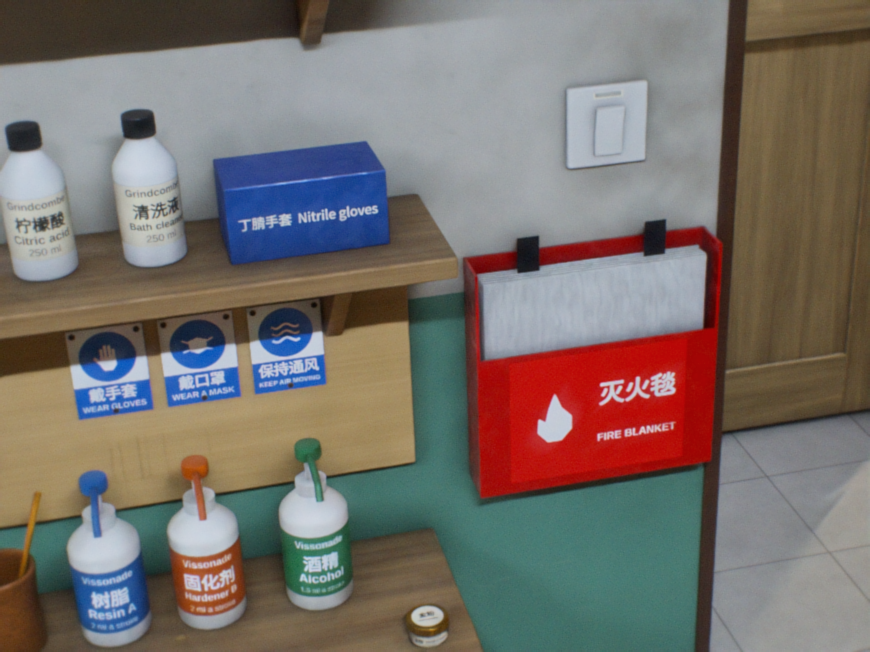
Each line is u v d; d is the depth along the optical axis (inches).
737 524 124.13
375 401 62.06
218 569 59.07
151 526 63.09
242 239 53.03
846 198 129.19
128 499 61.35
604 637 71.67
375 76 56.71
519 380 61.84
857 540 121.50
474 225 60.44
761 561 119.40
